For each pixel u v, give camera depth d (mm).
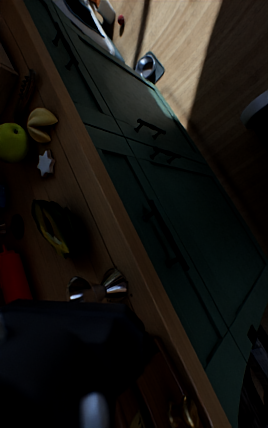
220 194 945
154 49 1289
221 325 418
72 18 1184
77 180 389
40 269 477
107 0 1391
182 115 1209
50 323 101
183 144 958
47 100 433
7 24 504
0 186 540
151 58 1268
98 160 390
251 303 566
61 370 78
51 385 70
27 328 90
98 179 361
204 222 652
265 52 968
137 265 319
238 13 1032
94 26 1505
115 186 417
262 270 793
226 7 1061
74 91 523
